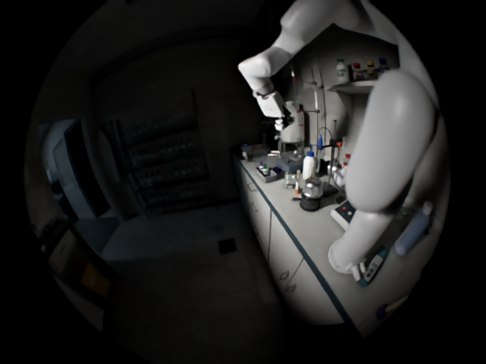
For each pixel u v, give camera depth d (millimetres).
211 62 1246
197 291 720
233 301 633
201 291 723
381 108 59
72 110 540
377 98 60
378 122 68
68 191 1123
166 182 1704
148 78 1130
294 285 367
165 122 1423
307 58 625
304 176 628
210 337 305
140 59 961
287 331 300
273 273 725
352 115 490
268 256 827
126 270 763
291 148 1264
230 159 1794
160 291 655
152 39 861
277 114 429
